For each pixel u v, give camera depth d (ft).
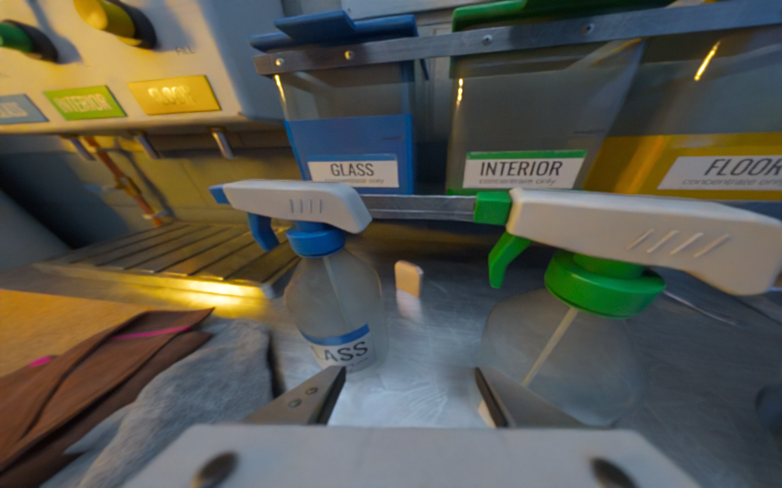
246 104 0.857
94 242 2.520
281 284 1.096
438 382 0.670
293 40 0.603
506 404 0.243
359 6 0.956
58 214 2.319
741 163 0.595
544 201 0.245
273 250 1.524
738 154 0.585
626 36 0.494
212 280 1.068
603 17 0.483
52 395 0.560
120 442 0.425
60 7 0.762
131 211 2.080
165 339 0.724
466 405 0.609
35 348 0.817
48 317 0.970
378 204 0.819
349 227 0.424
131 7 0.702
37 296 1.116
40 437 0.445
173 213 1.993
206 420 0.496
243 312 0.978
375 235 1.728
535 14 0.507
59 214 2.316
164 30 0.747
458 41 0.547
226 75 0.797
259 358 0.679
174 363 0.674
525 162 0.688
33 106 1.011
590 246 0.255
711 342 0.774
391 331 0.857
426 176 1.376
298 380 0.687
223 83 0.814
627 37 0.494
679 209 0.214
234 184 0.403
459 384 0.662
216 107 0.864
